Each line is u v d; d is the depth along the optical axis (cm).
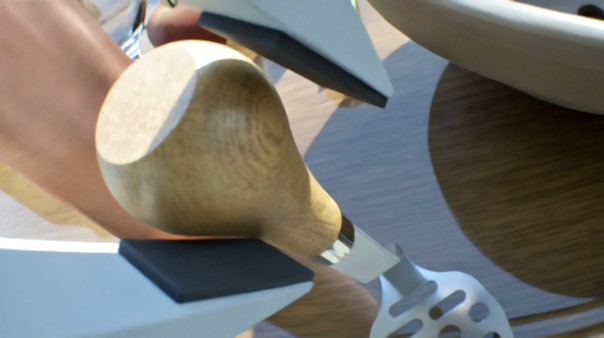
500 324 16.3
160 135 6.0
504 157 24.1
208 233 7.1
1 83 13.7
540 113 24.4
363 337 22.6
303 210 8.7
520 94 25.6
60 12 15.1
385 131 28.4
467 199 23.9
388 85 7.4
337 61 5.8
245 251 7.7
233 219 6.9
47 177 17.4
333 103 31.4
